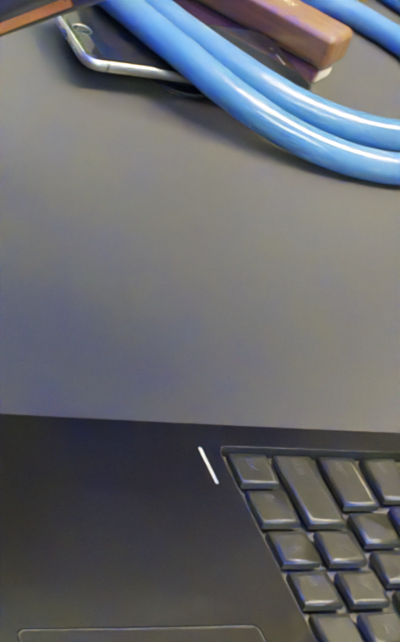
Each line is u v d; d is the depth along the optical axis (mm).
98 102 750
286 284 673
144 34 767
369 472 550
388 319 682
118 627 437
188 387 581
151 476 500
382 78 923
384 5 1039
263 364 614
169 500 493
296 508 523
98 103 749
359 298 688
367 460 555
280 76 777
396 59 959
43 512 465
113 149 715
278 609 470
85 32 767
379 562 509
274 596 474
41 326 577
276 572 484
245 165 754
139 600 450
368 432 569
